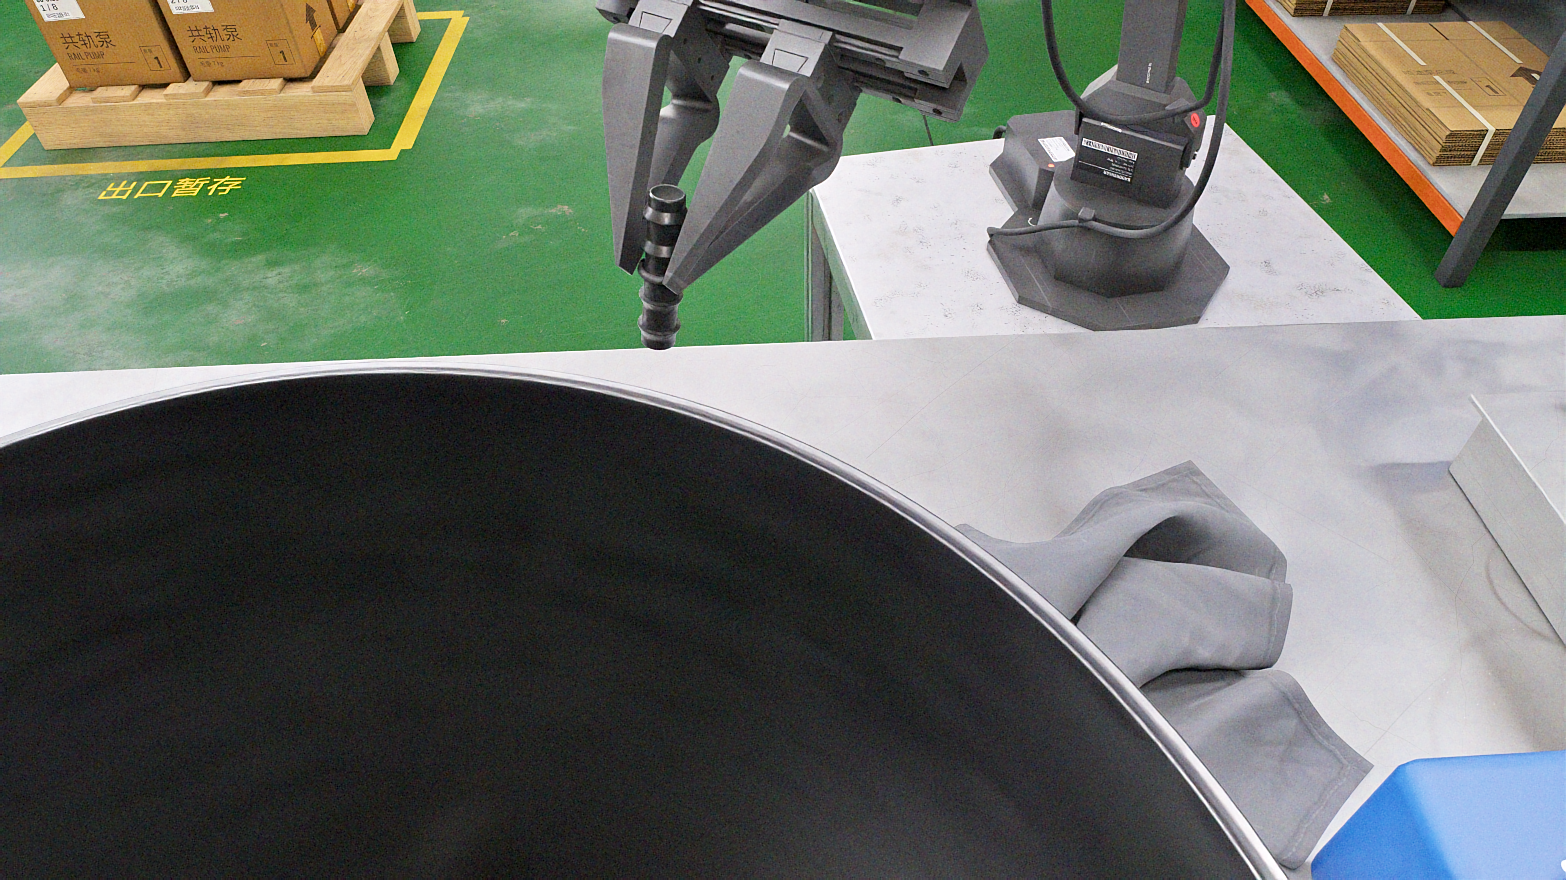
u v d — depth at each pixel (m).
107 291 1.995
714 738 0.262
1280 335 0.566
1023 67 2.584
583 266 2.014
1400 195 2.135
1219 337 0.566
